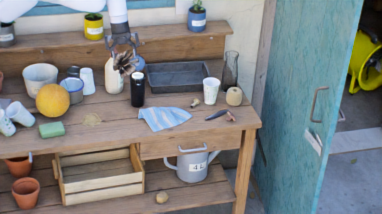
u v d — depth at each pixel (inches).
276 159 126.57
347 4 85.79
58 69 122.13
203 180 127.38
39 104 107.70
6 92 116.01
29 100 114.32
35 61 119.83
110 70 114.66
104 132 107.73
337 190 146.34
